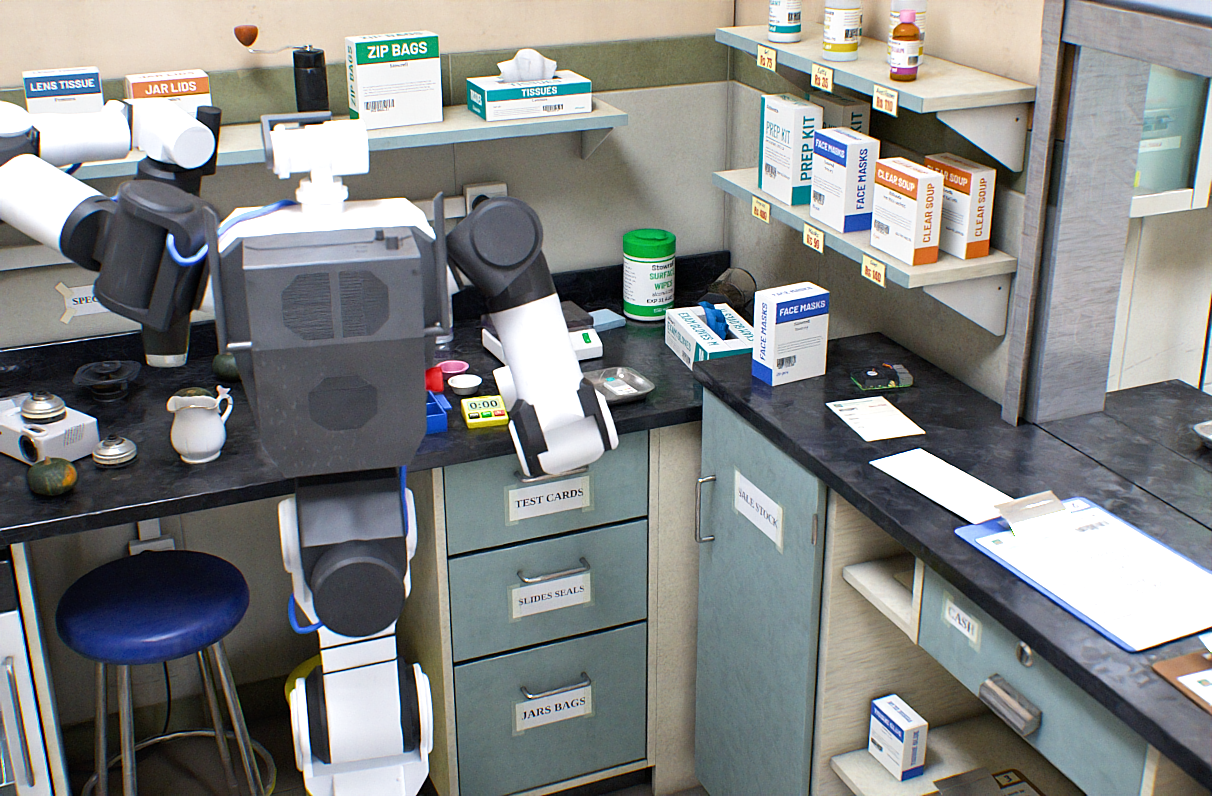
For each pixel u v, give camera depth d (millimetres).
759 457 2423
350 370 1738
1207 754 1566
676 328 2842
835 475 2184
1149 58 1954
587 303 3134
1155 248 2936
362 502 1862
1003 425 2340
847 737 2445
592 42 2963
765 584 2475
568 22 2929
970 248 2309
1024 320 2271
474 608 2639
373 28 2782
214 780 3021
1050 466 2205
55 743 2410
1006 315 2368
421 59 2703
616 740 2878
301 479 1879
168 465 2417
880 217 2346
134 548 2921
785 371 2489
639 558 2744
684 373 2776
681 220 3181
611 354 2865
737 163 3150
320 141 1810
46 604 2926
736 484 2518
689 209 3180
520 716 2765
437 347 2900
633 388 2700
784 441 2316
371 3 2764
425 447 2478
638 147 3080
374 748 2143
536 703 2769
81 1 2566
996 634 1922
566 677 2775
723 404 2518
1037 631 1789
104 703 2652
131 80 2519
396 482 1880
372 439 1805
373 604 1821
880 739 2419
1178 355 3067
